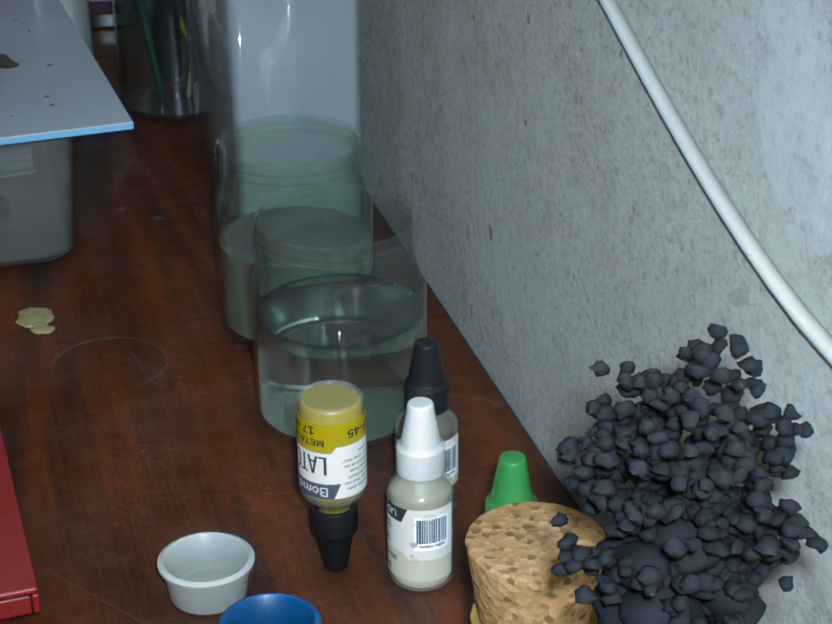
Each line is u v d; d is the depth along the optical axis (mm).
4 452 674
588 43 613
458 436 737
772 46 474
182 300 859
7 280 881
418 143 866
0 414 756
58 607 628
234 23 1286
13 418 753
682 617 379
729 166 511
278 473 711
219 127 1084
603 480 368
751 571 388
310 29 1096
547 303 697
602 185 618
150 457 723
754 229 500
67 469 714
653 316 586
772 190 485
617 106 593
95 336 824
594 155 622
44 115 853
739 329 519
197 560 643
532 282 713
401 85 885
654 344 588
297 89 1150
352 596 633
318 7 1063
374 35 928
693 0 520
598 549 399
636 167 583
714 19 508
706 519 372
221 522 678
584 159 632
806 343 477
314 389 621
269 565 651
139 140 1063
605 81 601
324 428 608
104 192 987
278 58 1222
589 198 633
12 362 800
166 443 733
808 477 487
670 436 384
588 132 624
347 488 621
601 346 641
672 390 372
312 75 1109
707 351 382
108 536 669
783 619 516
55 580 643
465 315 822
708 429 364
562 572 387
